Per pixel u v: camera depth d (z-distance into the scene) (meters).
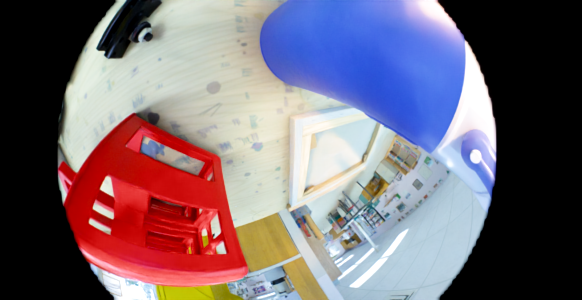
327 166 0.365
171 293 0.336
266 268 0.964
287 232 1.297
